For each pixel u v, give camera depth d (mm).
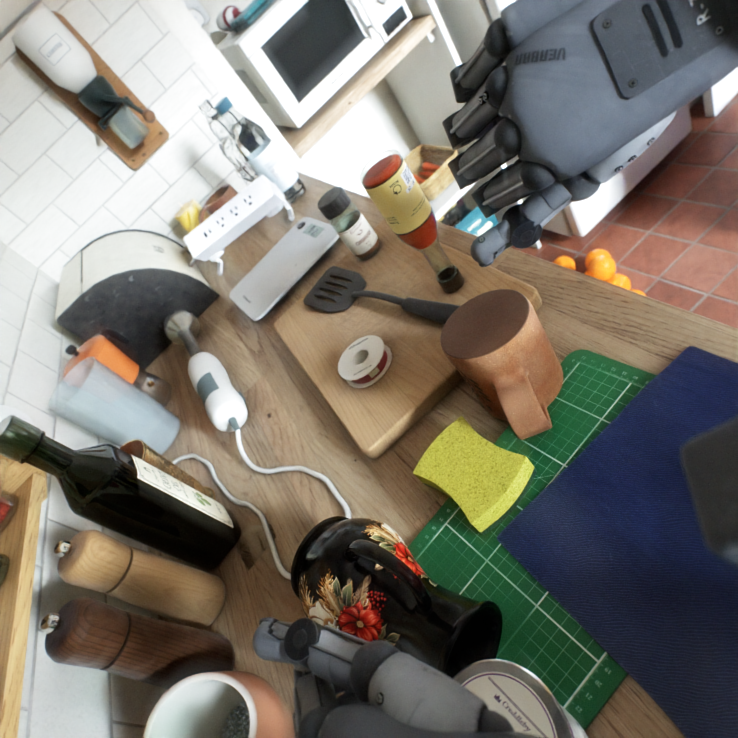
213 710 429
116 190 1195
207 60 1167
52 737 387
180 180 1246
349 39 1356
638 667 305
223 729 427
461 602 324
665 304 441
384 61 1362
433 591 339
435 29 1397
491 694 259
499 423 466
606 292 484
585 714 307
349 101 1368
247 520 585
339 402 583
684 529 331
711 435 102
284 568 512
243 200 999
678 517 337
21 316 918
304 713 183
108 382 807
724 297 1382
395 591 344
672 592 315
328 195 685
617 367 429
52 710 404
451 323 450
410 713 160
